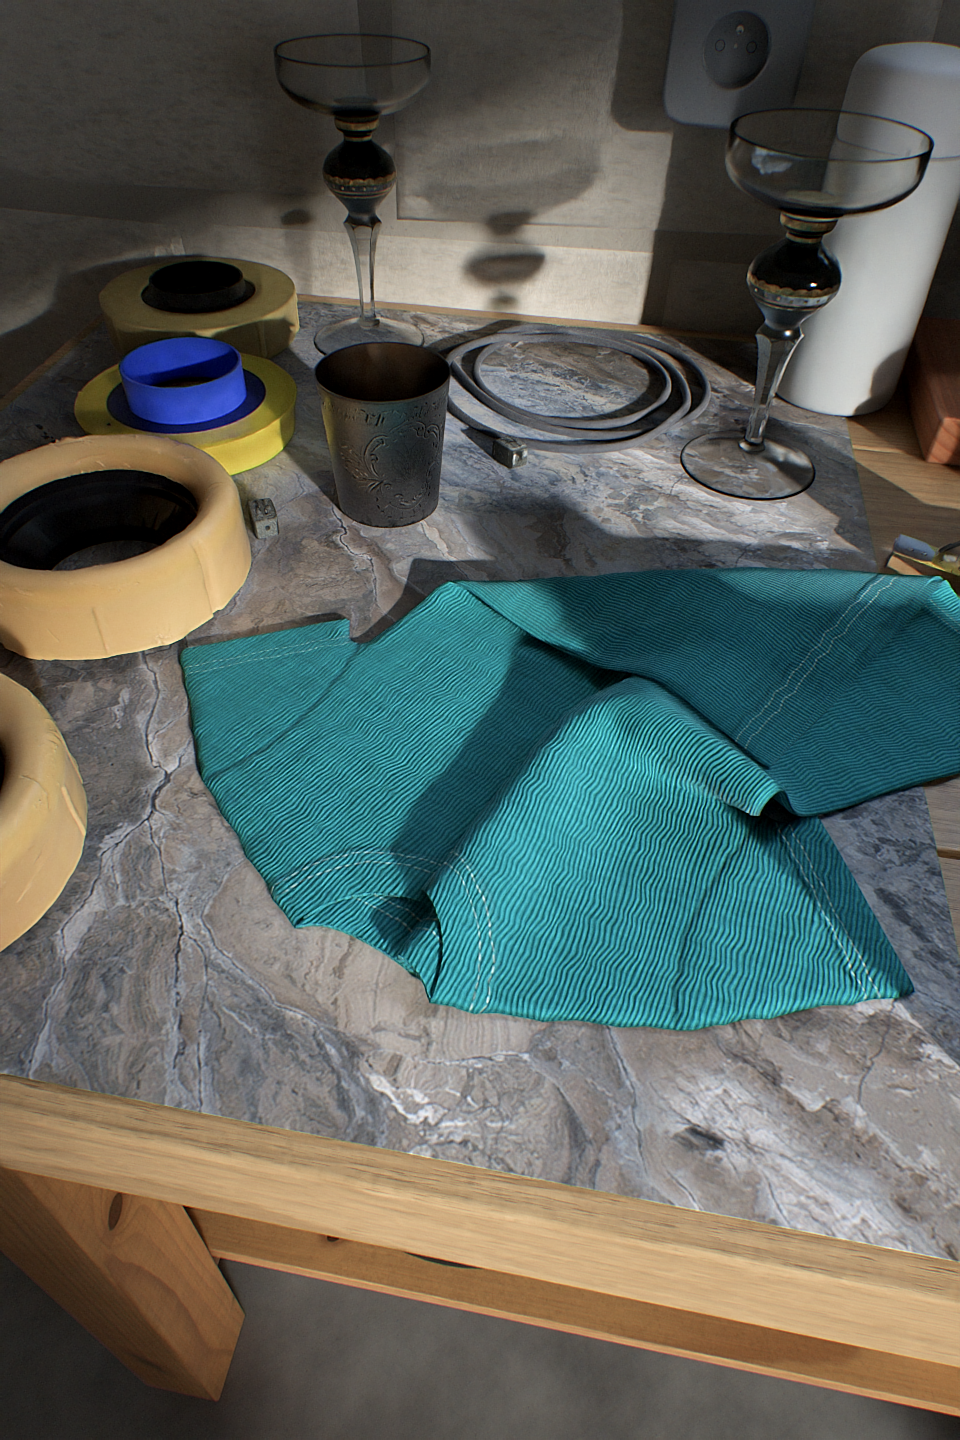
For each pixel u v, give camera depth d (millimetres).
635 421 606
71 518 490
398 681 425
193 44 651
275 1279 1039
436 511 529
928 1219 272
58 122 702
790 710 411
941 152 510
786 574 457
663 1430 950
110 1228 637
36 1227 587
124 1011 313
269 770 385
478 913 331
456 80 636
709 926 337
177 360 586
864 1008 318
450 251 716
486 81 634
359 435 472
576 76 623
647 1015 312
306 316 716
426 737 400
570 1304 852
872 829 373
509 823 355
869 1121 291
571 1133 287
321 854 356
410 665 432
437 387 505
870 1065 304
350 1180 278
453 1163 282
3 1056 301
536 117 643
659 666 414
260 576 483
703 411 620
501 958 324
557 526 521
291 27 634
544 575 489
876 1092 298
